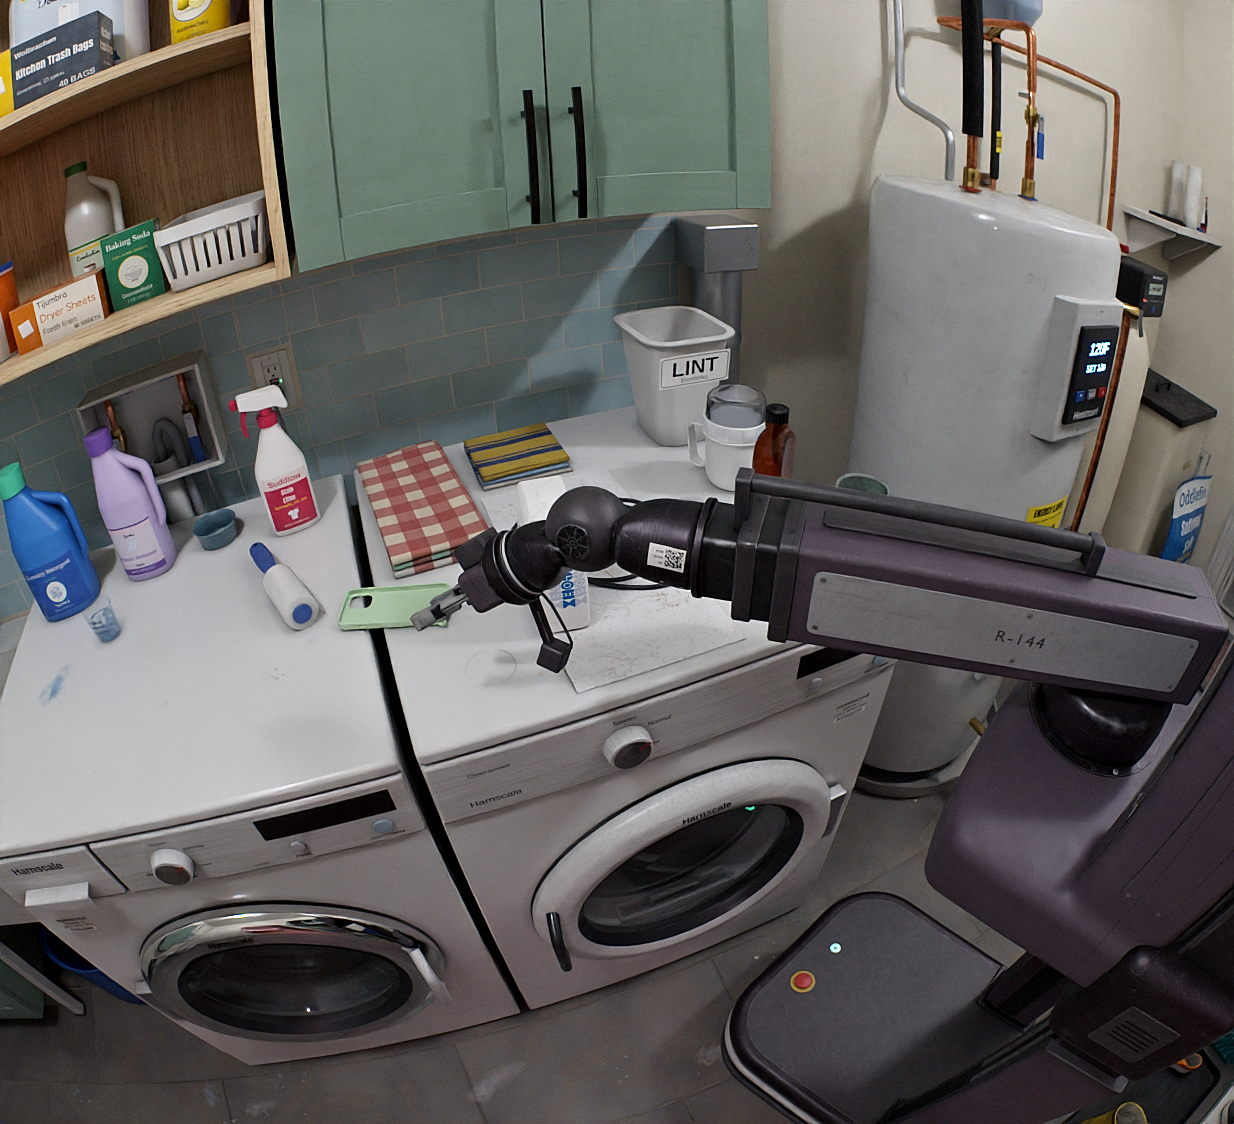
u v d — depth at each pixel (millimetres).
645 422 1306
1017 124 1412
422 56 714
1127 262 1558
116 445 1049
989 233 977
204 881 755
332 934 840
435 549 1004
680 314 1292
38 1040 1043
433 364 1306
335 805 751
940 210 1020
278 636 917
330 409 1272
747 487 543
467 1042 1290
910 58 1223
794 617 556
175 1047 1159
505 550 644
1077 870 431
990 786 513
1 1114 806
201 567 1054
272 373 1179
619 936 1176
